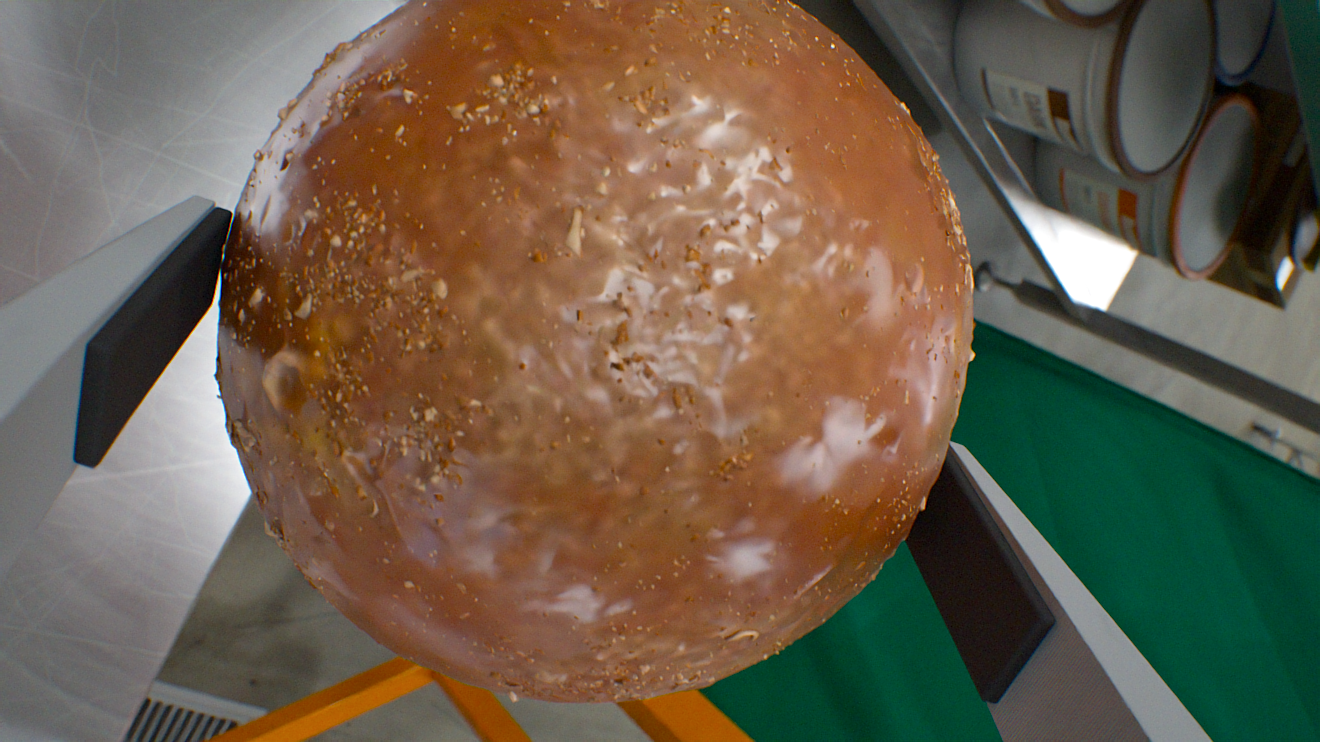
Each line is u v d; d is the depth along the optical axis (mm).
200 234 86
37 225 213
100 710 269
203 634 1219
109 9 205
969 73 1261
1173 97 1161
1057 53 1125
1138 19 1049
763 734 1085
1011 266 2013
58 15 198
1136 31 1055
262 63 234
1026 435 1046
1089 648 81
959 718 960
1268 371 3383
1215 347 2926
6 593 239
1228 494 888
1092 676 80
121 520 254
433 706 1513
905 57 1237
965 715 959
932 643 1016
